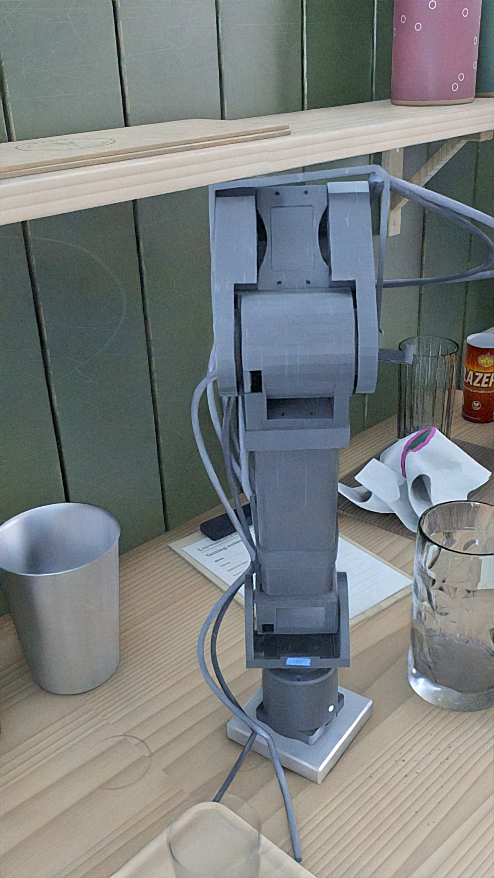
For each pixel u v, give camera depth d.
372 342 0.426
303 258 0.465
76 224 0.766
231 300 0.434
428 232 1.157
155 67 0.775
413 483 0.978
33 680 0.749
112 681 0.744
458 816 0.602
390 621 0.802
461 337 1.303
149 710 0.710
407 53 0.883
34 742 0.683
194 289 0.889
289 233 0.465
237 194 0.453
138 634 0.801
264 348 0.426
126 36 0.744
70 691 0.726
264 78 0.870
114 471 0.887
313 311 0.428
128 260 0.818
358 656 0.760
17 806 0.626
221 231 0.446
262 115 0.883
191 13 0.784
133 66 0.758
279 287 0.465
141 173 0.595
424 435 1.000
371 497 0.941
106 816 0.615
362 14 0.942
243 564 0.890
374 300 0.430
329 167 0.979
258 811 0.613
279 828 0.599
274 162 0.682
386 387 1.199
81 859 0.583
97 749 0.673
